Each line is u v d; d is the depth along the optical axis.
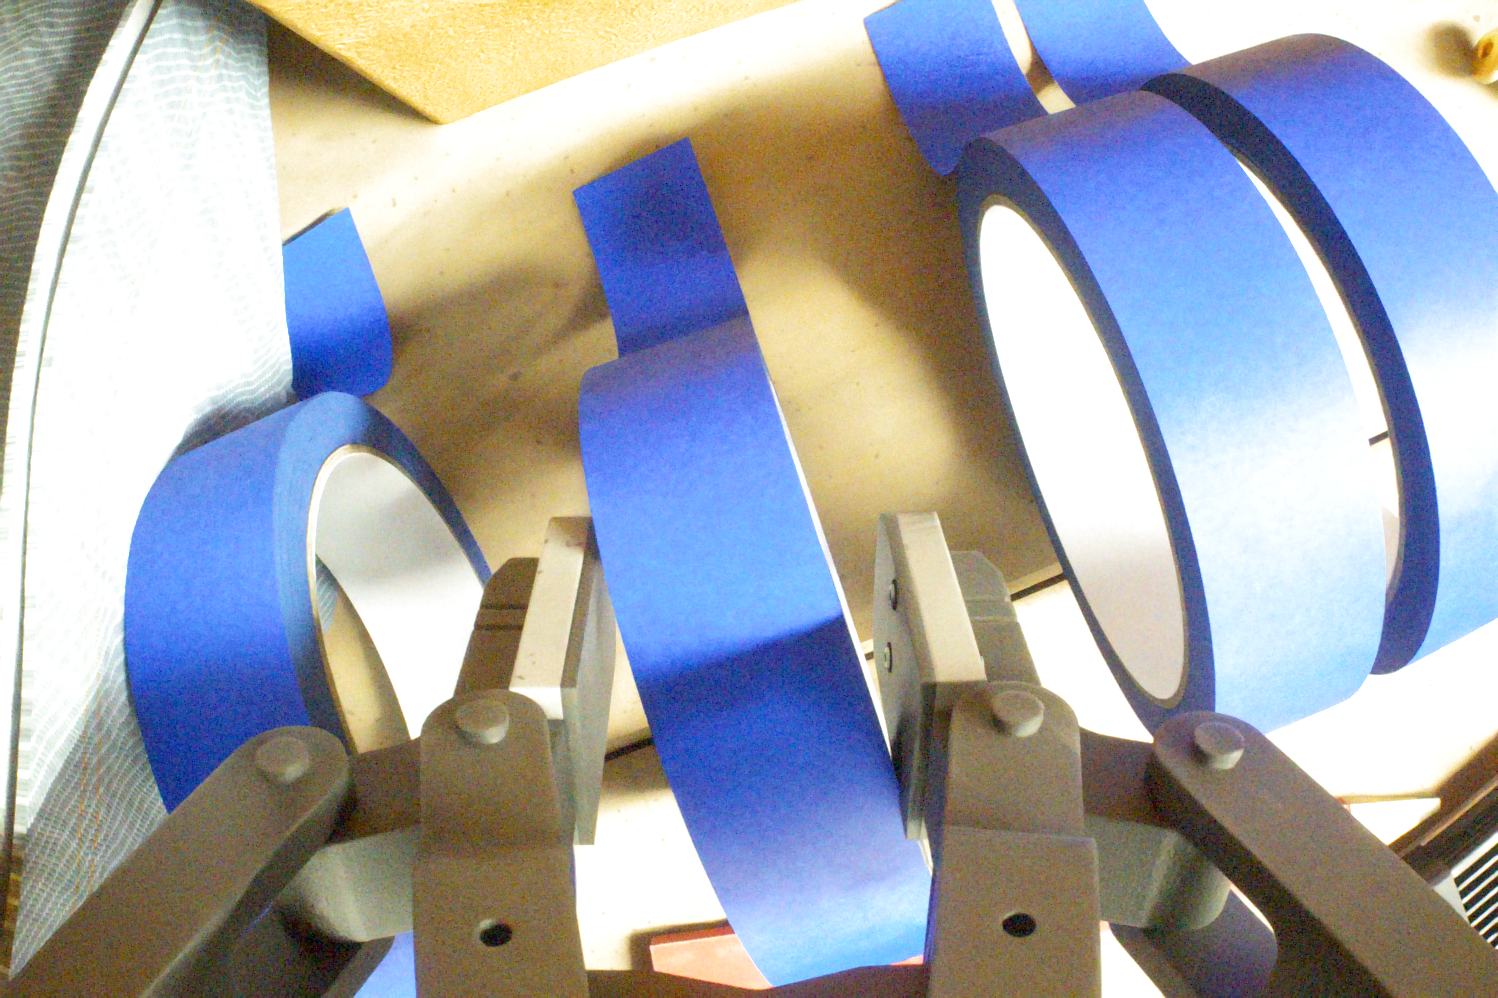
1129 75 0.207
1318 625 0.135
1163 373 0.128
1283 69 0.144
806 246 0.221
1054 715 0.111
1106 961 0.238
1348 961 0.083
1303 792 0.100
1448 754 0.231
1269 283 0.128
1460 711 0.230
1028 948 0.080
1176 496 0.130
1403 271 0.126
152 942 0.084
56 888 0.108
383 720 0.234
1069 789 0.102
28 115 0.194
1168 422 0.127
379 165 0.221
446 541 0.212
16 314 0.195
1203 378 0.127
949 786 0.103
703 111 0.218
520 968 0.079
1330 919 0.086
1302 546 0.129
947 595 0.131
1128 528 0.209
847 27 0.216
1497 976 0.077
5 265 0.195
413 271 0.223
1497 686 0.229
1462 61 0.212
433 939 0.081
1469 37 0.212
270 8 0.132
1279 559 0.130
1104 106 0.154
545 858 0.089
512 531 0.229
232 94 0.169
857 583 0.229
